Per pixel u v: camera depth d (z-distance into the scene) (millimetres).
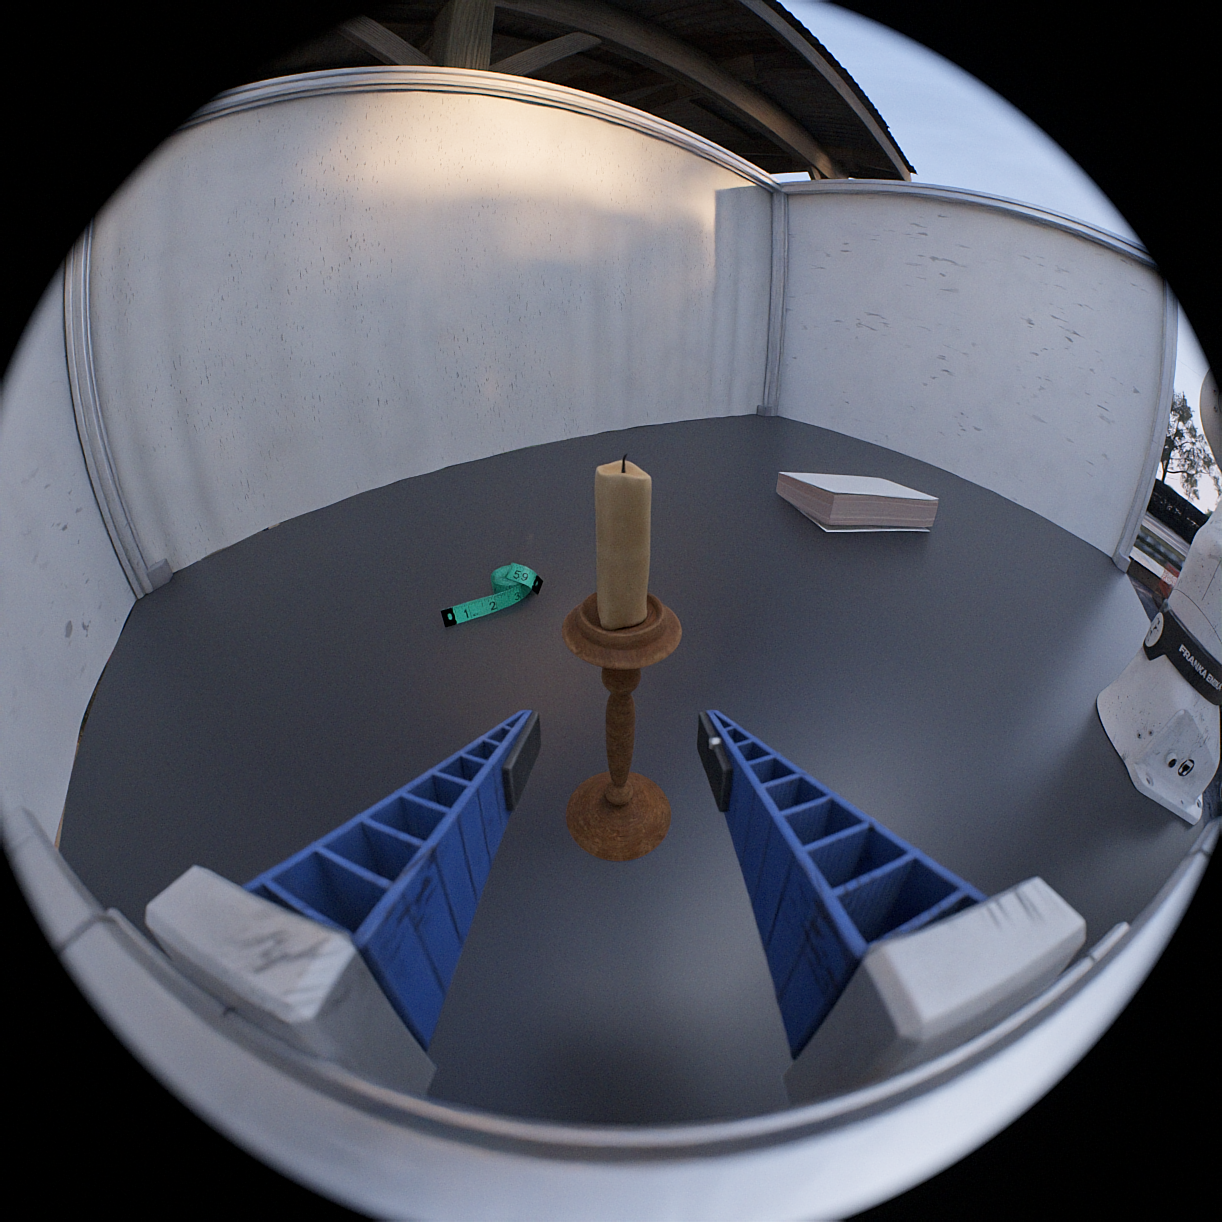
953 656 319
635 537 118
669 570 442
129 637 344
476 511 586
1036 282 449
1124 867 103
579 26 399
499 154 473
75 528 251
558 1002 138
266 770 228
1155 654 156
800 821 56
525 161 512
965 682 291
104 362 239
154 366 322
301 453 590
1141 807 130
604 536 120
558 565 452
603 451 838
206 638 348
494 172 496
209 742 238
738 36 526
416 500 641
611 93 1216
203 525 515
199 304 326
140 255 184
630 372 956
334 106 230
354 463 671
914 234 649
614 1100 97
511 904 179
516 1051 116
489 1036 121
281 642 346
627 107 475
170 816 175
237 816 193
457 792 68
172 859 150
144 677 287
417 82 261
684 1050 117
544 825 219
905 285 770
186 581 465
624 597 130
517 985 144
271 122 181
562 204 613
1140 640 305
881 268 795
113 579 358
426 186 451
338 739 259
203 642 342
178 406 392
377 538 529
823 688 299
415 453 736
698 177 720
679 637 141
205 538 527
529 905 180
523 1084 102
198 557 525
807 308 1056
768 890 52
